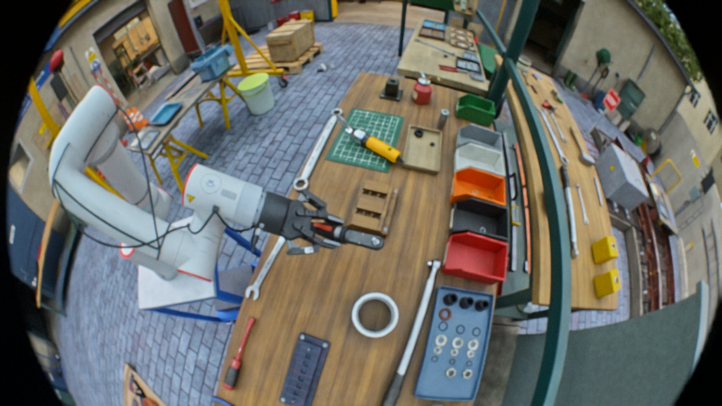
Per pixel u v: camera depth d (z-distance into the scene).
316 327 0.515
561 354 0.237
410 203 0.682
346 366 0.470
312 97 2.282
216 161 1.874
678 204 1.401
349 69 2.592
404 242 0.624
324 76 2.508
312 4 3.446
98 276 1.199
